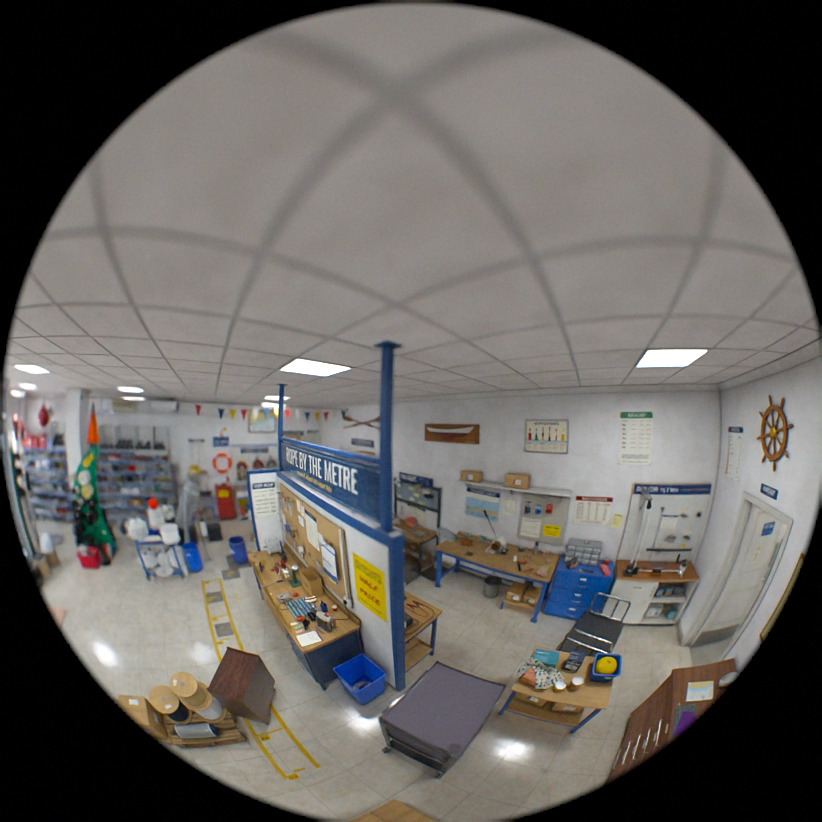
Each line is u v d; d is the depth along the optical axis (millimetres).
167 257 341
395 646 1347
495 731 682
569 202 311
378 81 92
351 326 1191
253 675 819
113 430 2406
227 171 191
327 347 1513
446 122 180
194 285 541
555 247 484
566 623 2016
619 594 1696
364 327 1195
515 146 209
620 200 236
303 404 7091
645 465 2088
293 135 171
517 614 2480
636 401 2218
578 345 1247
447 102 136
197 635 1207
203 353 1314
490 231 478
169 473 3735
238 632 1626
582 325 957
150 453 3283
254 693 669
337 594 1895
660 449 1949
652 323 720
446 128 194
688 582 1094
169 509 2687
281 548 2741
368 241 537
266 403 6196
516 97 98
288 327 1130
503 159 248
